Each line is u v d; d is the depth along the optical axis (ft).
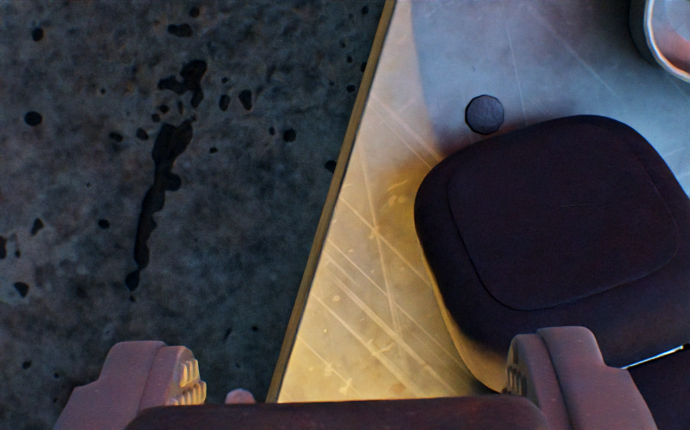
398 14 0.896
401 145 0.908
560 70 0.907
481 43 0.902
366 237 0.916
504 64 0.904
